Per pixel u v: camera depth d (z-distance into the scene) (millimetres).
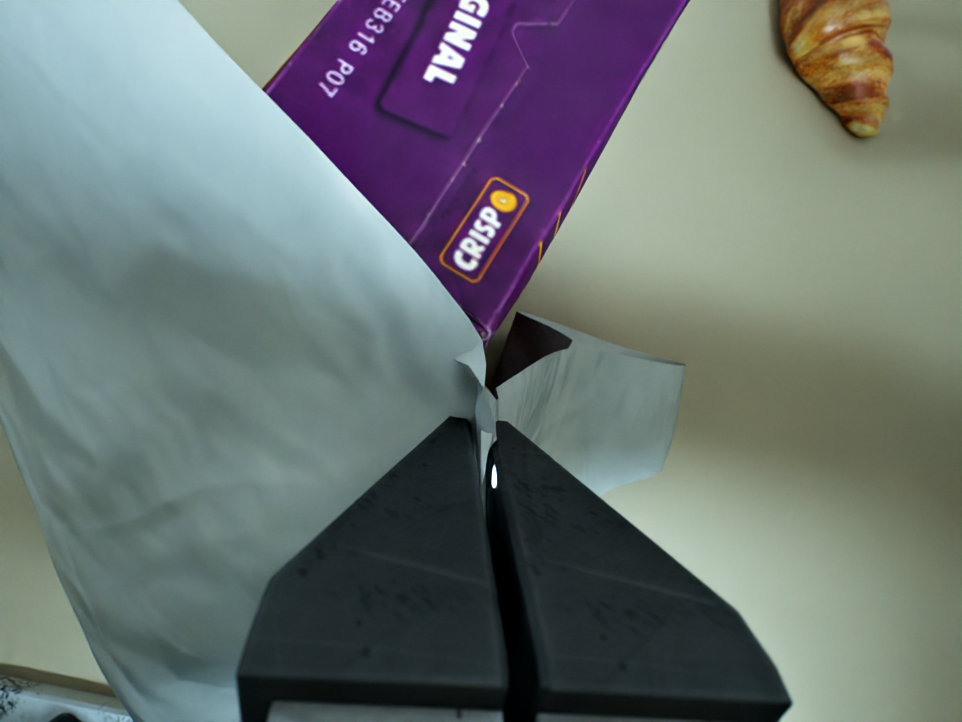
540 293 339
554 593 70
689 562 320
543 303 338
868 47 362
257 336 111
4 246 120
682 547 322
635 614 69
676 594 73
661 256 354
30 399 131
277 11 351
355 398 115
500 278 111
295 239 102
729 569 323
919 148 394
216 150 97
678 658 63
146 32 92
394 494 86
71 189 107
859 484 342
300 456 121
